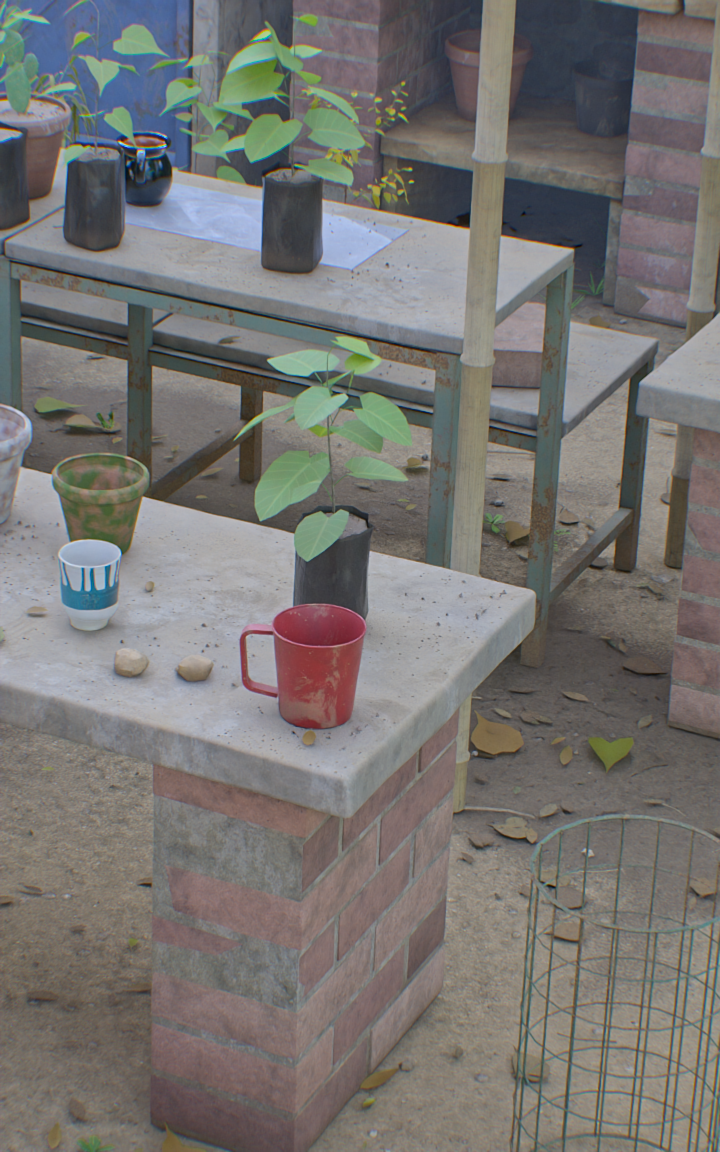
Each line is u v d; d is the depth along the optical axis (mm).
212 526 4213
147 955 4420
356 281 4740
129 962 4402
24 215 4902
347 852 3895
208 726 3713
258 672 3840
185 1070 3987
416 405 5179
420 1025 4291
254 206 5026
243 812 3769
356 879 3937
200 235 4893
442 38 7059
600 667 5266
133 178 4965
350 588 3894
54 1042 4219
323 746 3679
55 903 4534
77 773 4878
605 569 5608
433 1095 4143
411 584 4079
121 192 4791
